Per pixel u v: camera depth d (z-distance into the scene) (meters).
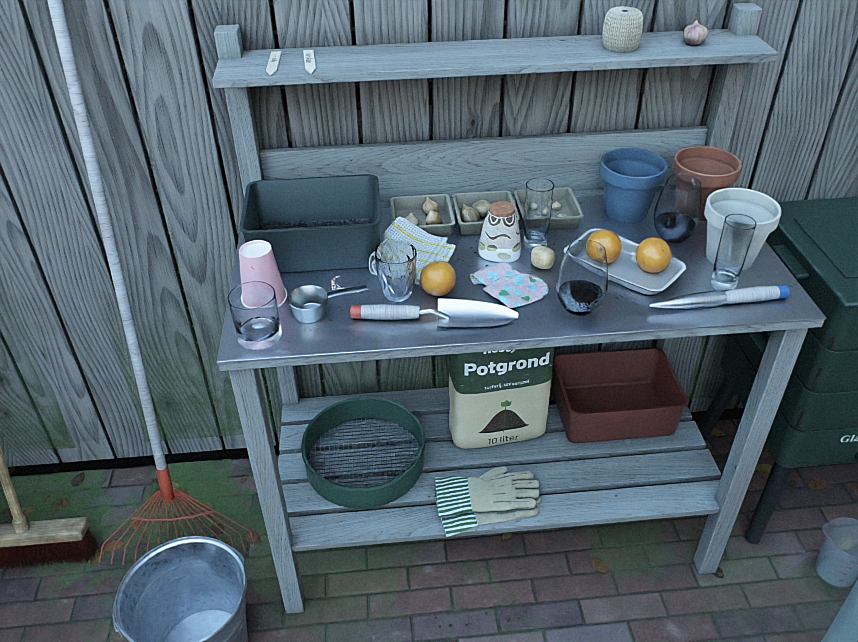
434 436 2.030
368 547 2.074
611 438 2.002
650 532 2.096
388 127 1.707
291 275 1.568
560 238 1.665
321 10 1.539
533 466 1.948
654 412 1.950
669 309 1.469
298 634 1.879
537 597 1.950
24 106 1.599
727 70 1.650
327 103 1.659
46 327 1.951
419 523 1.817
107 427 2.186
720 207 1.586
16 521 1.963
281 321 1.452
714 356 2.249
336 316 1.462
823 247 1.708
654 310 1.467
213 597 1.900
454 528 1.797
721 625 1.886
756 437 1.674
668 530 2.103
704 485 1.896
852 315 1.583
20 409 2.112
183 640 1.865
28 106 1.600
